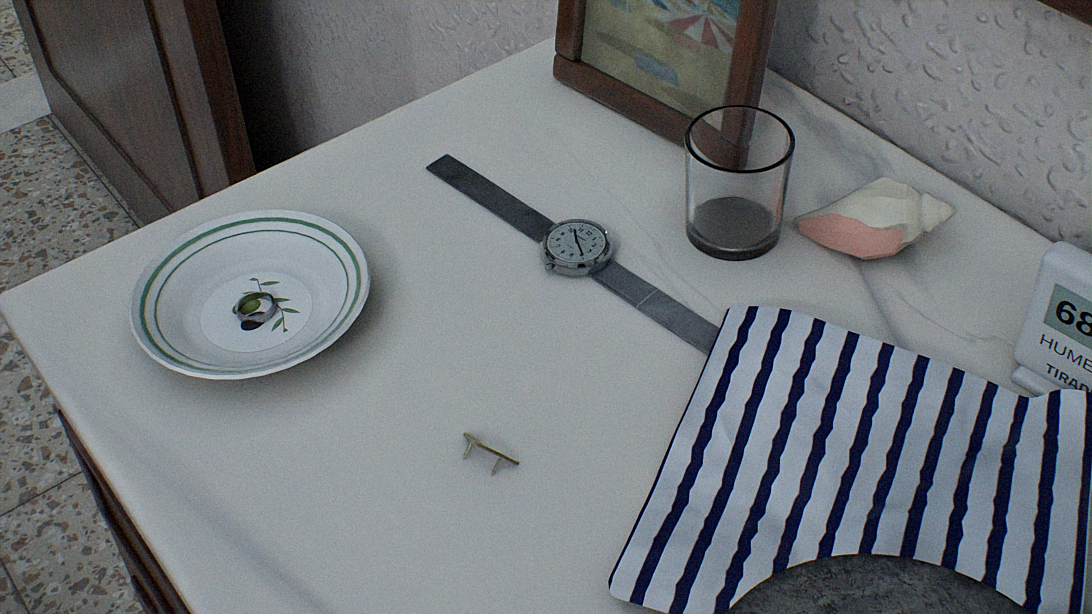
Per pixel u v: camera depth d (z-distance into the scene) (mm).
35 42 2147
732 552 554
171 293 679
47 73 2180
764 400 607
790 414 599
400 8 1291
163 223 743
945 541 555
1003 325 661
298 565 568
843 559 364
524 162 774
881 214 683
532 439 616
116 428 630
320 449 616
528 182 760
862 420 597
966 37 717
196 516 589
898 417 602
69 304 696
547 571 561
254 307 681
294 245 705
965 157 757
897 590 356
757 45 706
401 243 724
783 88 821
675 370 646
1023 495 566
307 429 625
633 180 758
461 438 618
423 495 594
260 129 1839
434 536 577
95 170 2194
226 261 703
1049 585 537
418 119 810
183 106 1563
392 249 720
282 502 594
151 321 658
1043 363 621
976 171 755
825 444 587
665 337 663
